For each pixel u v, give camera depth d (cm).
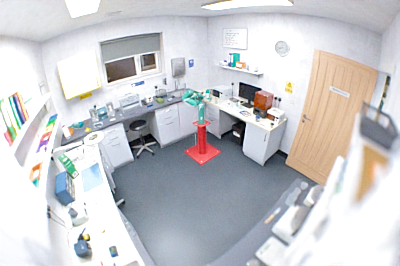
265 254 74.1
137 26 220.5
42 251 24.5
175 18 255.3
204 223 181.0
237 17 241.8
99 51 199.7
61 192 99.1
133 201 203.8
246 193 219.3
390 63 56.8
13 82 57.7
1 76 37.2
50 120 128.9
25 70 80.9
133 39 236.2
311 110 197.6
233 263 72.6
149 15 216.4
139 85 276.5
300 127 220.8
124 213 185.0
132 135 310.1
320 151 204.3
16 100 48.9
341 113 161.7
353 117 148.4
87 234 86.9
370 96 119.8
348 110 151.8
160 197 213.6
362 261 7.1
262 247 78.5
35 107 87.9
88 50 186.1
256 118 238.2
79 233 80.8
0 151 22.6
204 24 299.9
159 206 200.5
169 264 133.1
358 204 22.4
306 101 198.6
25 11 27.9
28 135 81.2
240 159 281.6
